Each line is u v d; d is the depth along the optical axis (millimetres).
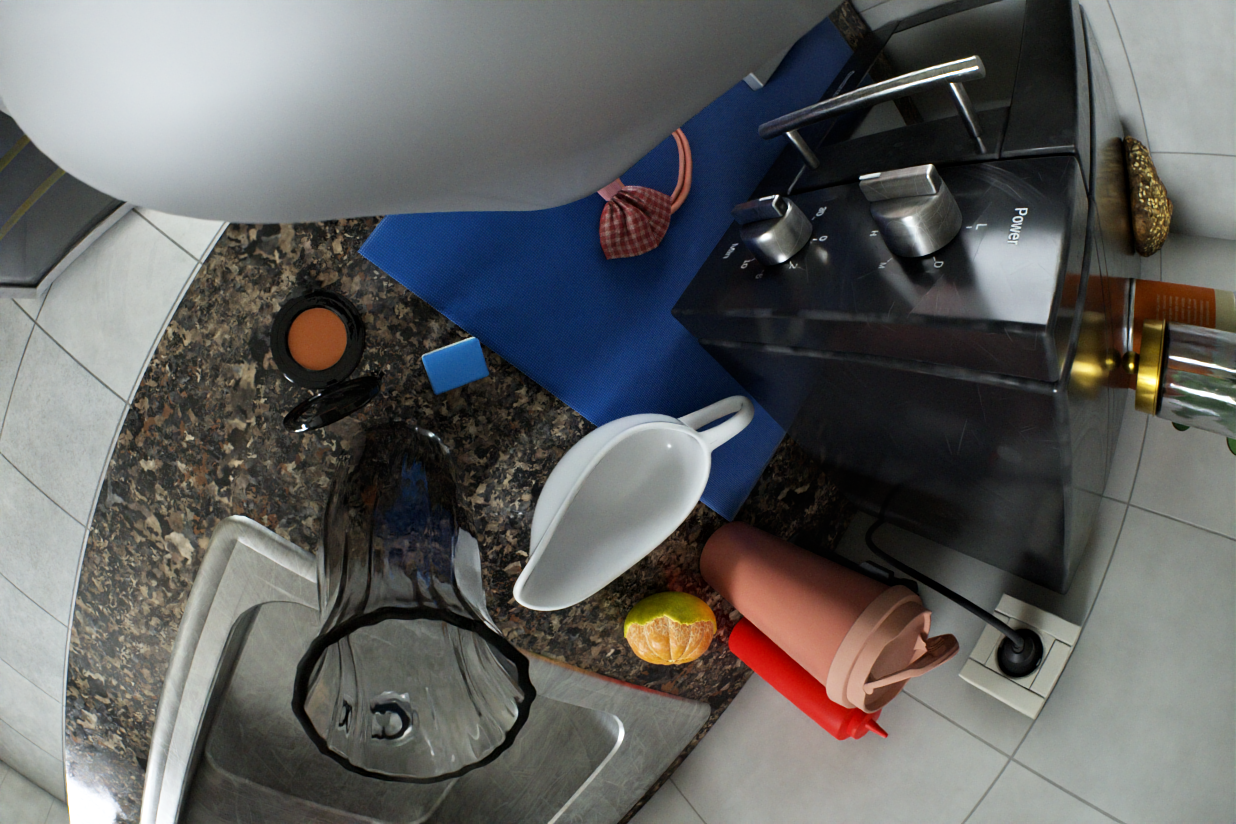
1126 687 200
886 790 311
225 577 236
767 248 247
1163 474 247
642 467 353
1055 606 289
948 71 154
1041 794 207
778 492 440
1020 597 321
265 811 379
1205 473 208
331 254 238
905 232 168
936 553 412
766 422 410
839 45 368
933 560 411
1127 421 297
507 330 294
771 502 439
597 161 54
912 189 159
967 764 273
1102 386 181
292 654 416
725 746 459
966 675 291
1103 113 164
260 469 241
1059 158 129
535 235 290
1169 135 208
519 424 314
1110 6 159
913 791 293
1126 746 173
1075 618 269
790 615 303
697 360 365
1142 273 319
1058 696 246
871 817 303
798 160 309
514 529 328
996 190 154
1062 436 145
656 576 394
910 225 164
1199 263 250
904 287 174
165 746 214
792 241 241
